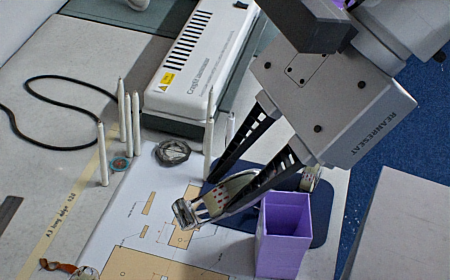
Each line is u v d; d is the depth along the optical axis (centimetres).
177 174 101.2
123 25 133.6
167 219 93.9
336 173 104.3
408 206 103.2
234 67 118.4
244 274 87.4
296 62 49.0
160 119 106.0
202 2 126.0
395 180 107.7
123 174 100.3
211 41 115.3
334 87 45.8
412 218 101.3
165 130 107.5
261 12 136.7
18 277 84.1
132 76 120.2
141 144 105.9
